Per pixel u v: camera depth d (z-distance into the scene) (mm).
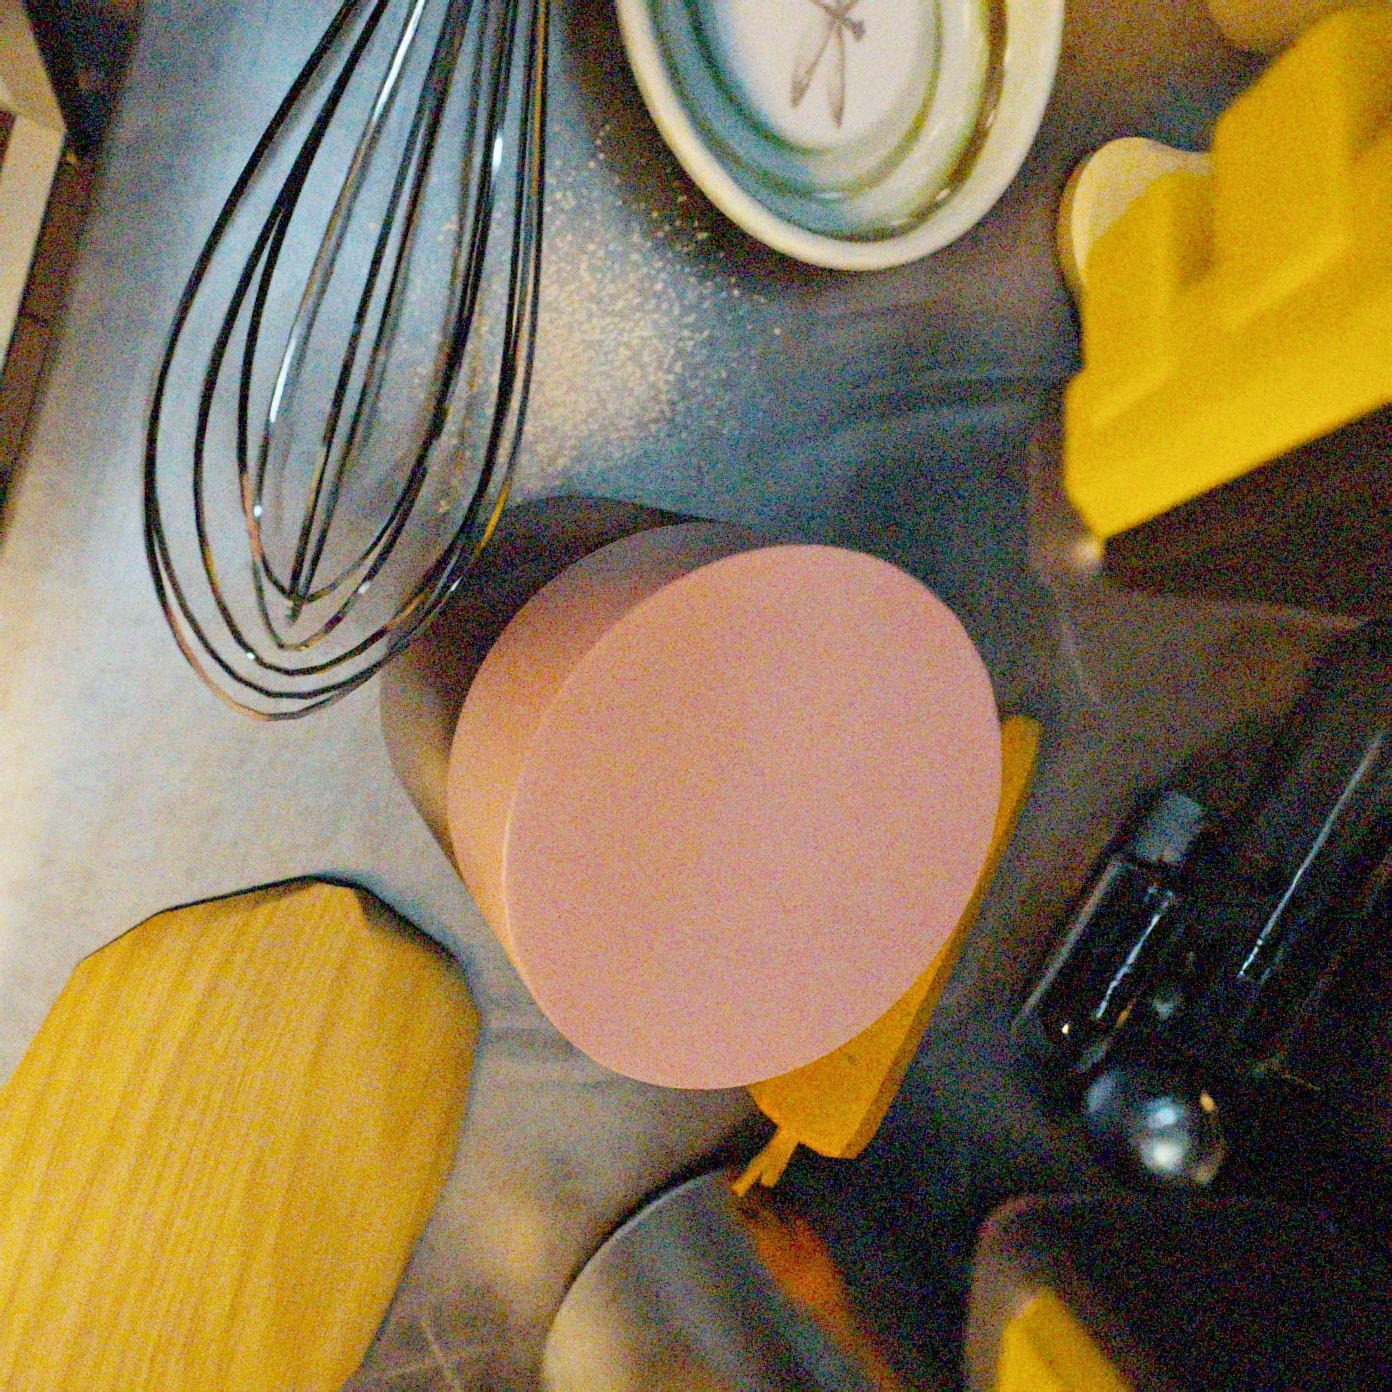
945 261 232
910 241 200
